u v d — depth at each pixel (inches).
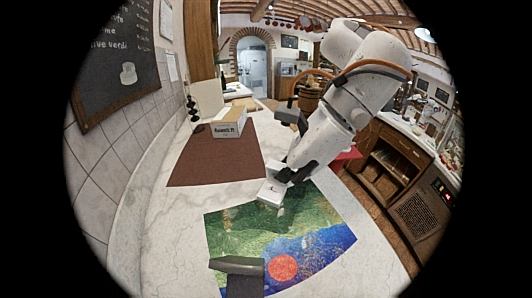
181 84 27.18
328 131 5.14
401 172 26.95
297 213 9.40
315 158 6.03
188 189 11.34
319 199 10.30
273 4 56.01
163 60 15.62
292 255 6.50
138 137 10.12
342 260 5.37
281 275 5.28
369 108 3.97
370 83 3.40
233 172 13.53
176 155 16.06
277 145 17.56
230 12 77.72
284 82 140.23
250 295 3.84
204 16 23.14
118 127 6.63
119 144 6.71
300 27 108.01
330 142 5.28
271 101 157.86
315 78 146.19
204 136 20.25
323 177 12.46
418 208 15.78
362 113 3.79
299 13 83.74
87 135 2.63
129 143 8.34
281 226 8.54
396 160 32.31
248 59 221.18
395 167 29.49
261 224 8.75
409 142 21.09
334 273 4.69
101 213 2.67
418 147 17.83
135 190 7.56
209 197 10.77
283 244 7.29
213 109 26.20
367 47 2.93
